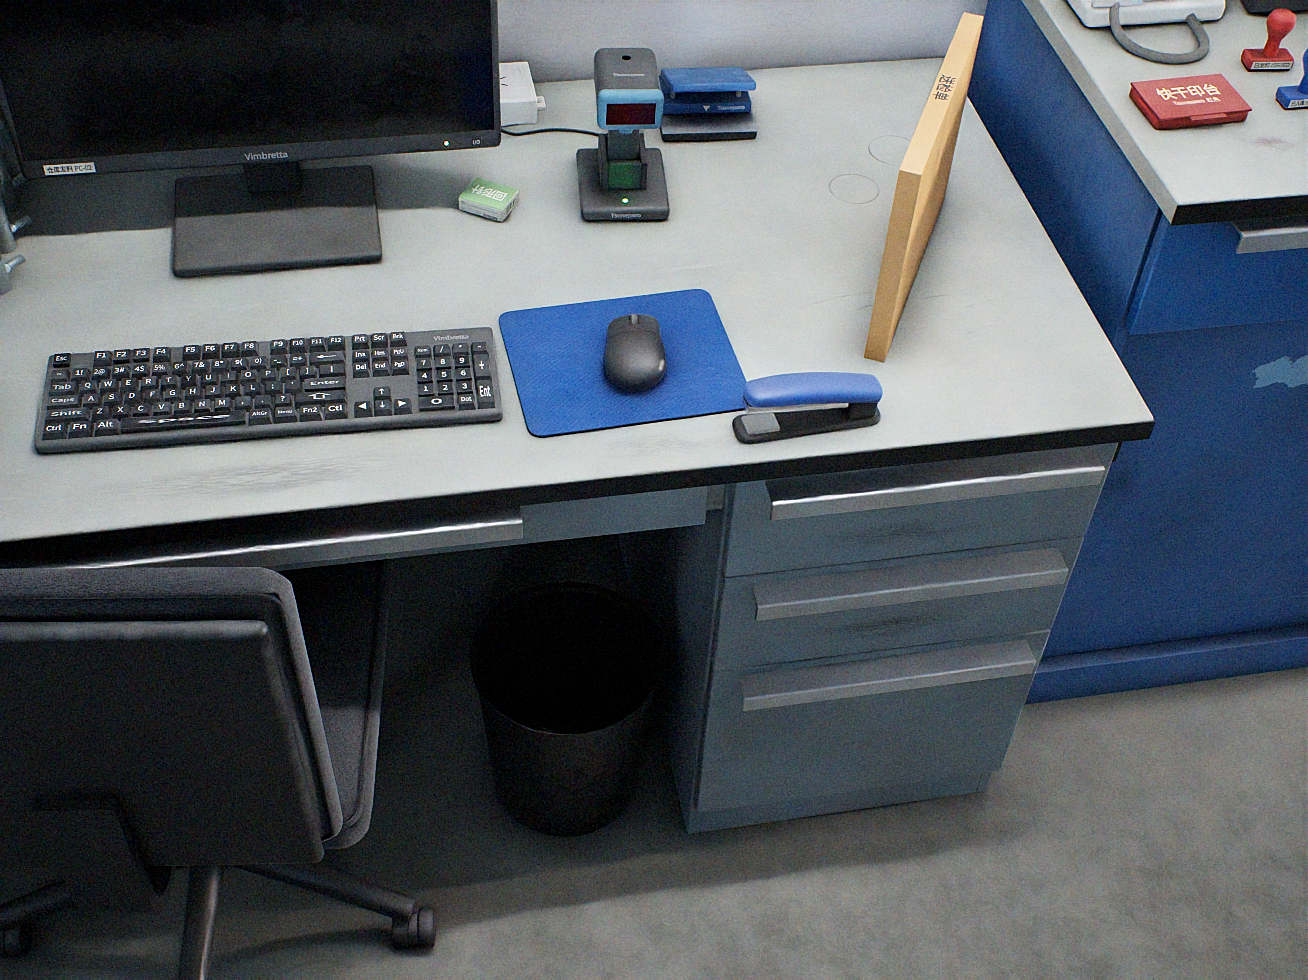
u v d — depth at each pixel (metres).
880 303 1.605
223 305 1.669
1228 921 2.071
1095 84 1.737
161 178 1.815
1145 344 1.828
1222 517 2.096
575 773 1.977
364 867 2.063
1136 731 2.273
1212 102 1.689
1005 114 2.009
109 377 1.564
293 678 1.323
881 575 1.743
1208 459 2.002
